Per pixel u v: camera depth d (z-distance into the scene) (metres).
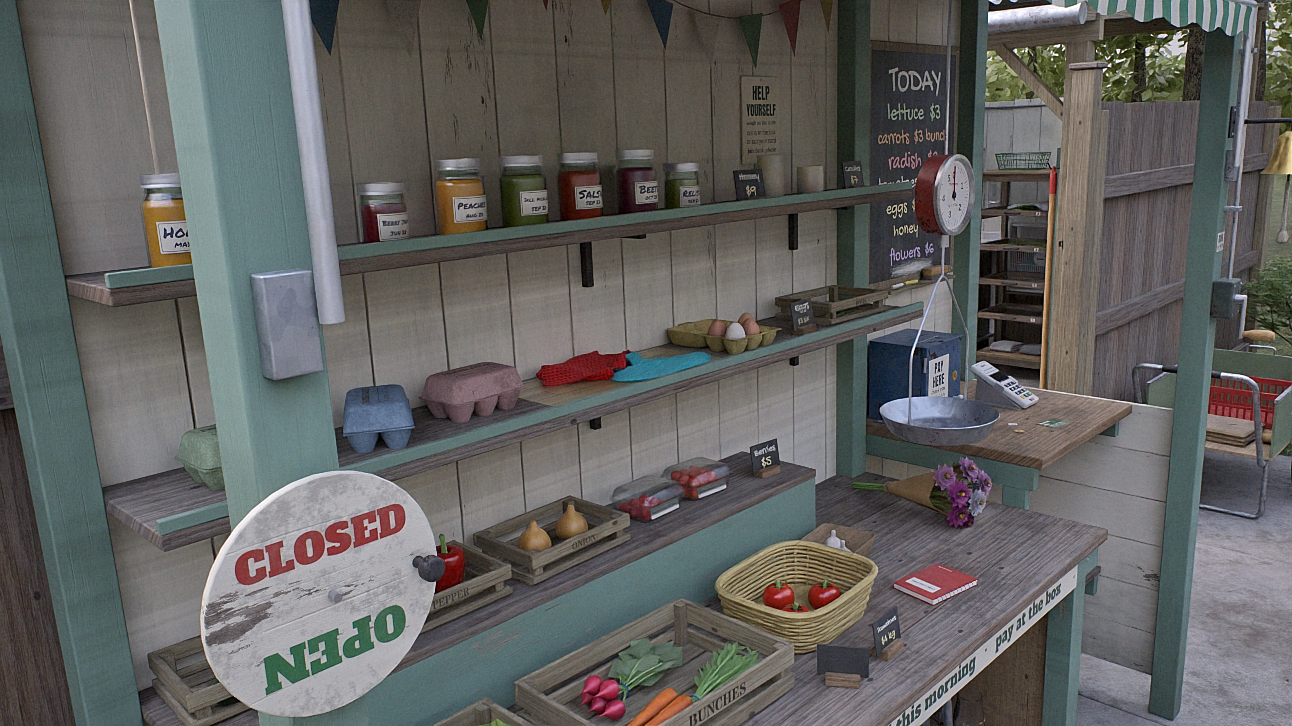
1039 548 2.216
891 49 2.645
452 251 1.473
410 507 0.823
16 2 1.178
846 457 2.716
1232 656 3.213
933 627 1.885
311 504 0.757
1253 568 3.830
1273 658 3.191
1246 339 6.272
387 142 1.615
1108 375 4.563
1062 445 2.484
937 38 2.844
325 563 0.772
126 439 1.382
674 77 2.081
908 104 2.743
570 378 1.835
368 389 1.554
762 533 2.148
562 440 1.984
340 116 1.550
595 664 1.801
